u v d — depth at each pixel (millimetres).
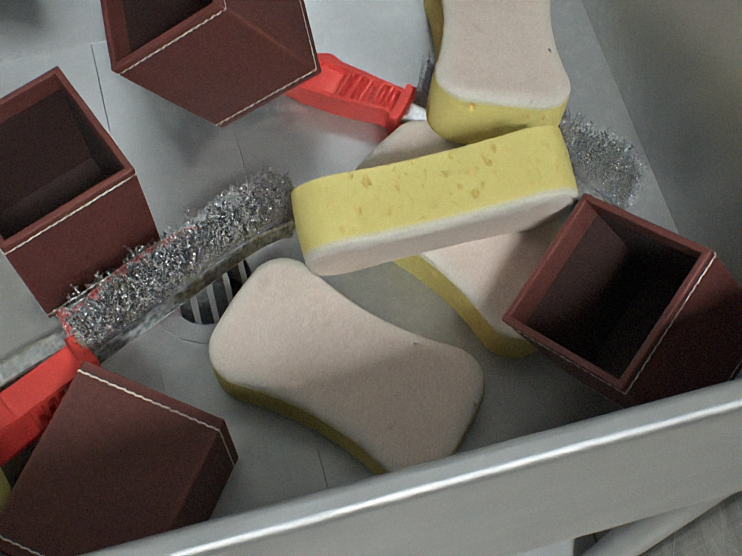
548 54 668
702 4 590
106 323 601
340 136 717
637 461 448
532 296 586
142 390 567
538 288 586
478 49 662
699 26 600
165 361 657
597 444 399
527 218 606
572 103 730
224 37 631
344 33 748
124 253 660
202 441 557
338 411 606
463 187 579
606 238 609
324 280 679
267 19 648
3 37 712
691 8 604
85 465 552
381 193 578
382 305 673
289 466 634
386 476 394
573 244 591
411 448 599
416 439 601
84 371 570
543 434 400
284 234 679
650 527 823
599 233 603
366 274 681
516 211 580
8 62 735
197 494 567
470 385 613
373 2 758
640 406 406
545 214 608
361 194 576
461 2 687
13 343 660
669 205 698
